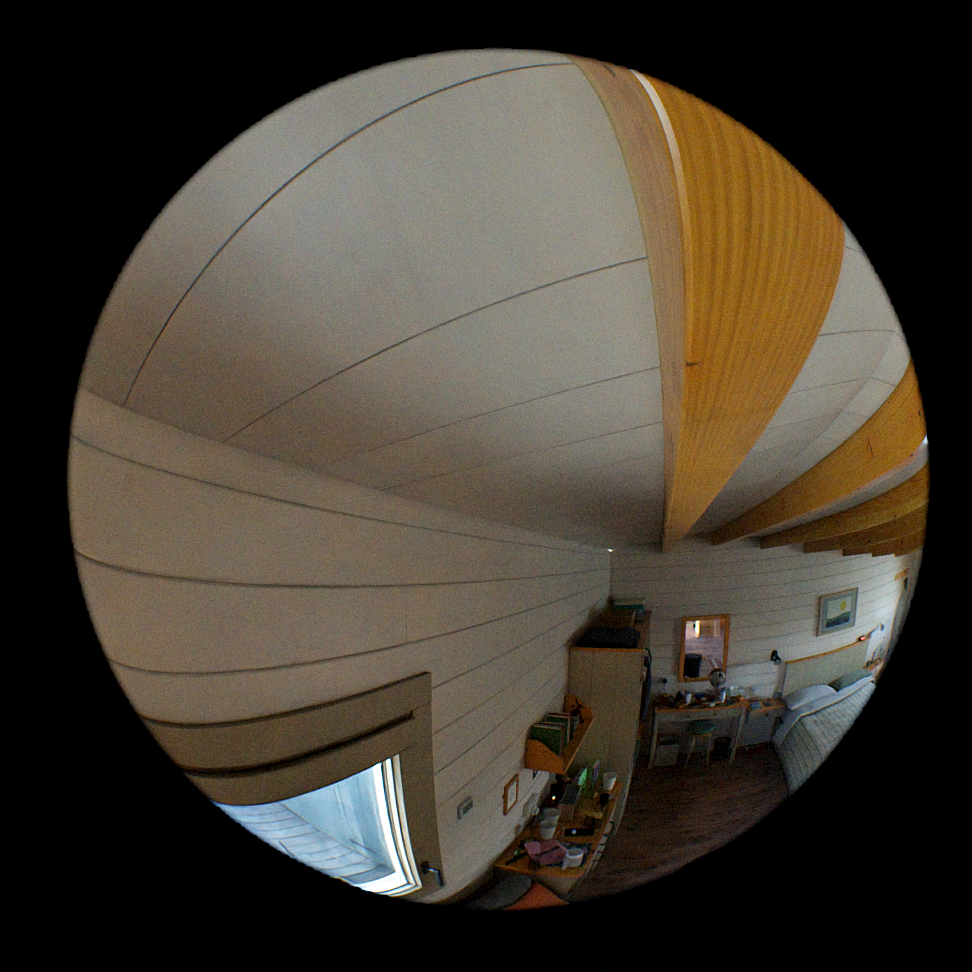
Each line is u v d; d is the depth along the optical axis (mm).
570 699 2030
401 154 151
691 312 121
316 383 373
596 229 222
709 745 2720
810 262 76
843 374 420
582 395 476
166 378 285
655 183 94
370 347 331
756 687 2926
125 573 283
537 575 1714
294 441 503
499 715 1232
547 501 1096
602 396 483
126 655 237
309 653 570
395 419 487
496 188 186
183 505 395
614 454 733
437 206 195
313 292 247
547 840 1200
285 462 575
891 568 2337
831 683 2393
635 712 1913
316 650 586
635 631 2485
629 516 1627
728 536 2654
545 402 486
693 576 3564
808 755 1370
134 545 307
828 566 2882
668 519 766
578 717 1981
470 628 1109
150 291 168
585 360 397
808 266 78
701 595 3483
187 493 403
